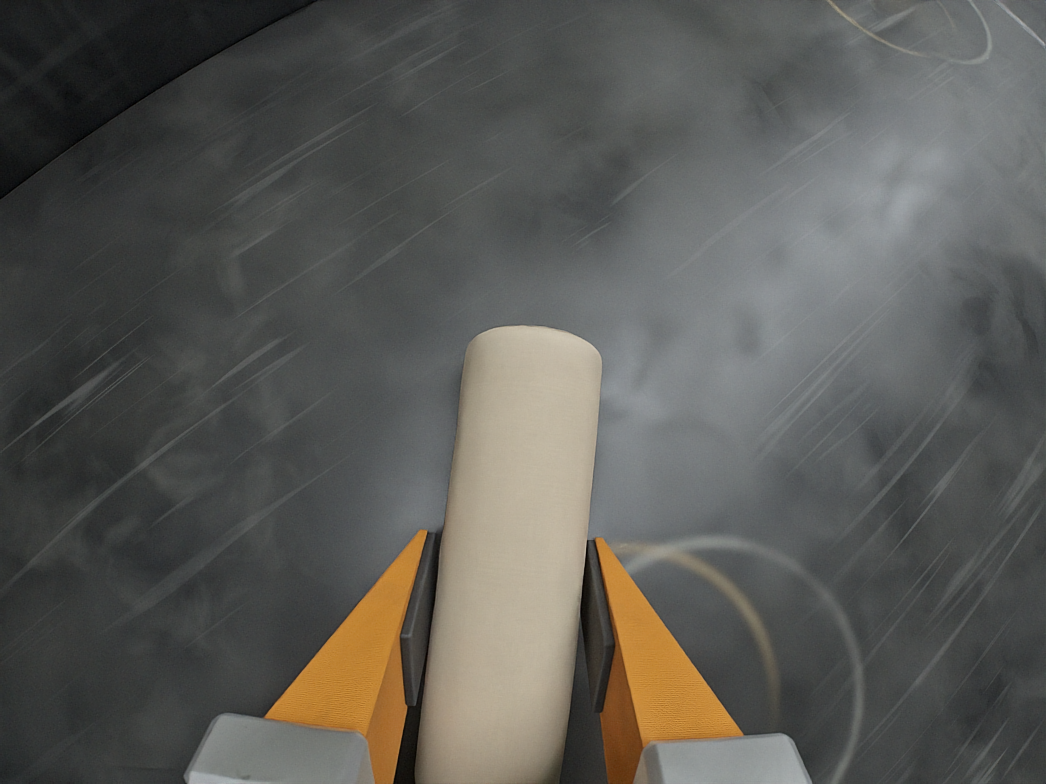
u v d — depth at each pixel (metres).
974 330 0.162
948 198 0.176
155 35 0.152
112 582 0.126
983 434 0.152
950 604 0.138
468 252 0.156
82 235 0.151
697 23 0.188
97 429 0.136
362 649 0.084
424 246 0.156
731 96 0.179
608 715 0.093
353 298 0.151
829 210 0.169
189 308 0.147
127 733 0.116
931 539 0.143
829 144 0.177
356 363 0.146
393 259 0.154
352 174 0.161
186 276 0.149
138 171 0.158
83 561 0.127
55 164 0.157
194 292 0.148
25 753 0.112
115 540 0.129
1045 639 0.136
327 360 0.146
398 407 0.143
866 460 0.148
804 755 0.126
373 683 0.077
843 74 0.187
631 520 0.140
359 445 0.140
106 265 0.149
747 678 0.131
